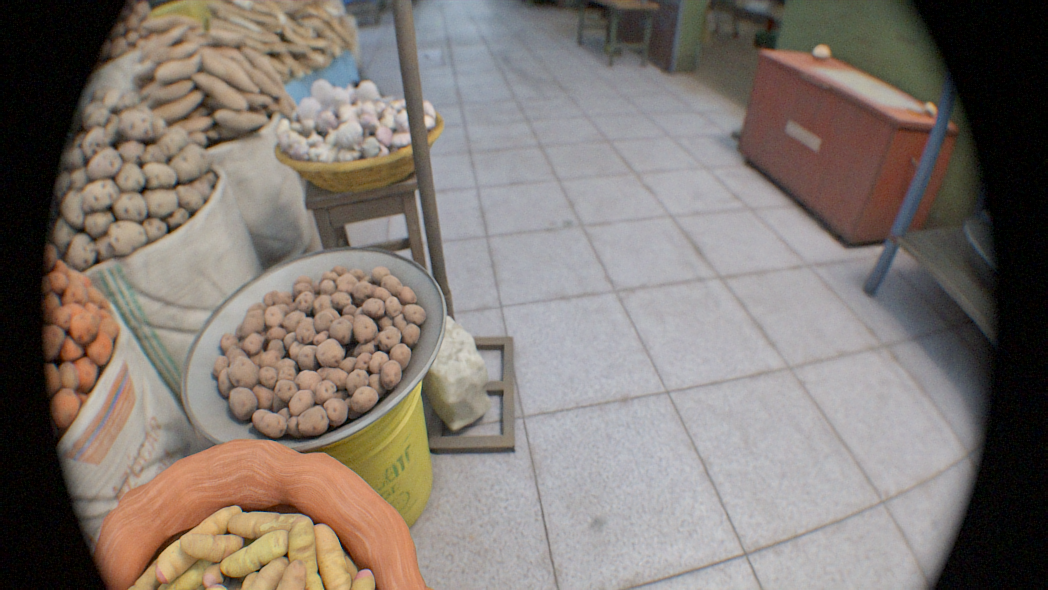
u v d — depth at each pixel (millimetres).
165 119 1050
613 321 1312
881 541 804
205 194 911
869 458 951
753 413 1061
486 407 1028
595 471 957
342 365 623
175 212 844
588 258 1554
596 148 2295
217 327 678
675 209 1813
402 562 426
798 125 1761
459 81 3303
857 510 860
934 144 1065
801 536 831
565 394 1113
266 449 448
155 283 809
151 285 803
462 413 983
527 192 1929
